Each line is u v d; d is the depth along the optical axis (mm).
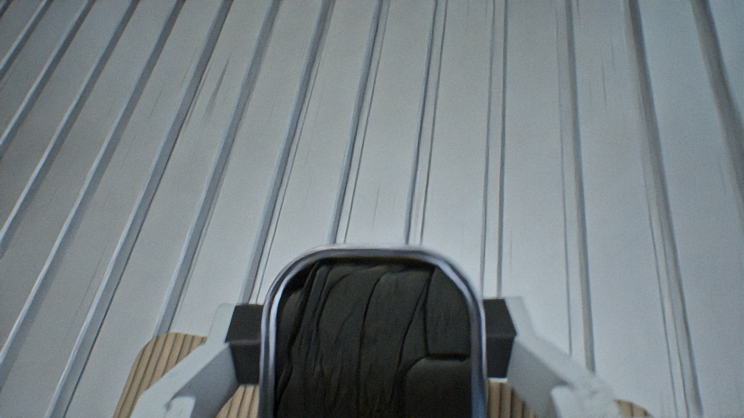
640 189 267
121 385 255
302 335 139
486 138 298
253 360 137
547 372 124
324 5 382
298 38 363
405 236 275
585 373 120
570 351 233
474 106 310
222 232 291
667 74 302
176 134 346
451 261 133
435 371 135
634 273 246
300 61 351
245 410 237
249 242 285
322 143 313
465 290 135
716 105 300
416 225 289
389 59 340
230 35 376
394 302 138
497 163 302
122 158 330
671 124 284
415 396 134
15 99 374
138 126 343
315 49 367
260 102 338
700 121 282
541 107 303
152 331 267
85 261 295
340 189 296
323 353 138
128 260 291
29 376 264
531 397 133
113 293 295
